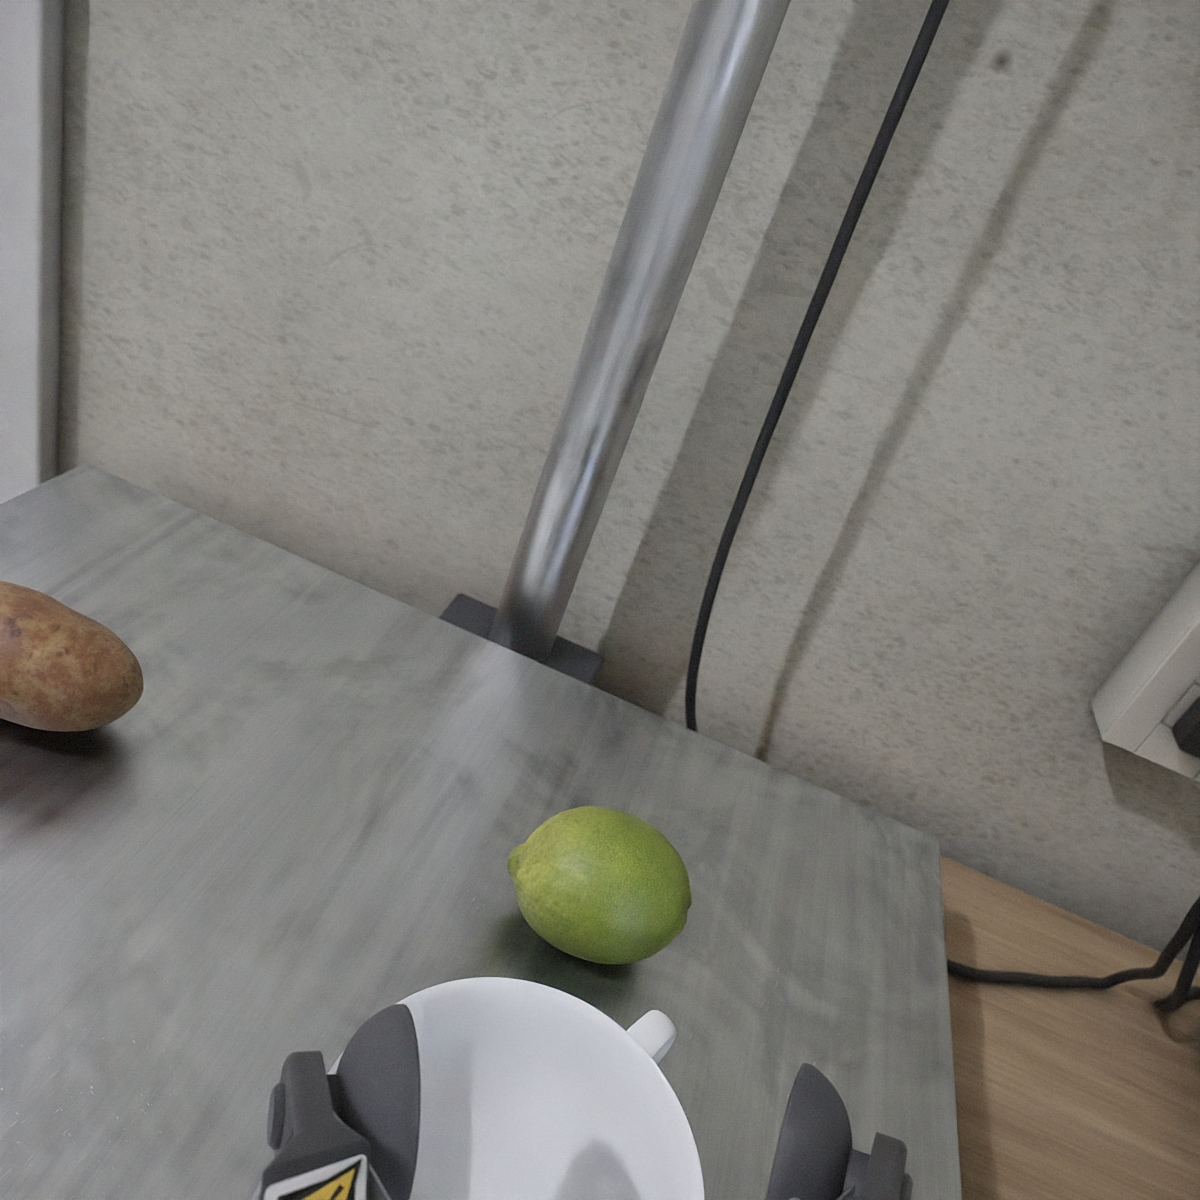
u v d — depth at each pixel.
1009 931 0.587
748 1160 0.329
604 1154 0.284
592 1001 0.359
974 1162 0.449
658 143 0.414
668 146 0.411
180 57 0.526
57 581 0.446
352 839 0.383
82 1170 0.264
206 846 0.358
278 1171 0.158
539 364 0.558
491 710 0.473
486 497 0.608
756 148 0.477
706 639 0.617
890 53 0.445
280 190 0.547
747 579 0.590
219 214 0.563
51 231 0.583
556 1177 0.289
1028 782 0.609
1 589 0.350
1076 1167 0.465
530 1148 0.293
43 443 0.655
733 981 0.388
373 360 0.582
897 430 0.525
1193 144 0.433
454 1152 0.290
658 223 0.426
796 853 0.462
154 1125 0.278
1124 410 0.492
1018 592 0.551
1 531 0.461
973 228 0.470
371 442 0.610
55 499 0.494
